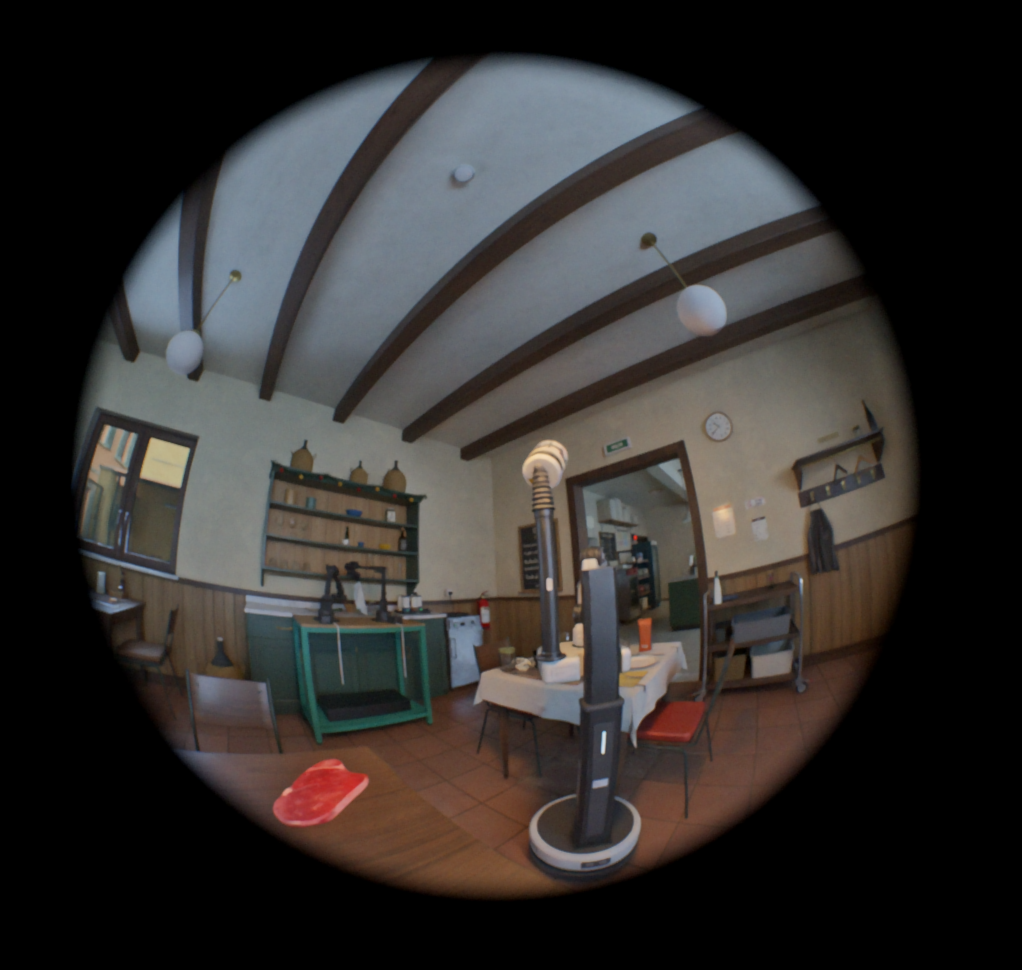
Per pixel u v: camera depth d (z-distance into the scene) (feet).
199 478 5.964
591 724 2.021
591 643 2.343
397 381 9.069
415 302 6.180
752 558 6.344
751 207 2.764
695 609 12.944
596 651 2.309
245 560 6.580
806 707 2.528
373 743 4.580
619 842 1.311
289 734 3.933
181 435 5.831
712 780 2.145
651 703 2.917
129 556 3.729
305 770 1.154
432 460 12.830
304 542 7.713
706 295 3.147
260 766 0.978
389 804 1.033
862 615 3.096
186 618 4.566
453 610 11.334
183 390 5.739
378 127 1.949
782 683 3.938
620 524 23.601
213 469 6.379
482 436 13.096
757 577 6.079
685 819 1.574
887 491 3.166
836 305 3.568
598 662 2.271
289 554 7.678
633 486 21.427
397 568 10.310
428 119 2.162
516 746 4.894
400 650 7.603
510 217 4.178
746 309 5.490
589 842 1.396
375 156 2.425
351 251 4.493
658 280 5.027
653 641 12.505
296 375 7.945
